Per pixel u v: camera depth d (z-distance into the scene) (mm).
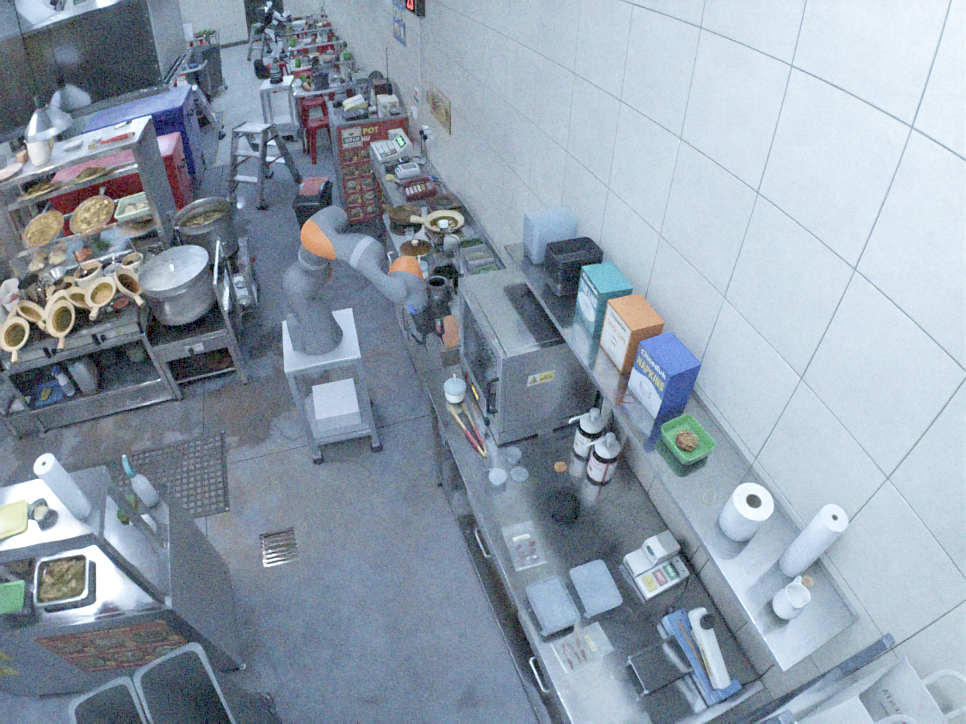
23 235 2899
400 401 3389
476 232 3184
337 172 4858
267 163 5514
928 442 826
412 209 3309
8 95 1626
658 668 1432
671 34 1249
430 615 2405
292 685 2089
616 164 1676
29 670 1539
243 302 3454
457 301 2716
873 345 926
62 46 1628
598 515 1893
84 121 6654
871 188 849
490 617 2411
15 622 1355
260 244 4664
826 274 1009
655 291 1647
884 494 943
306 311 2429
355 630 2321
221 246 3289
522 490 1965
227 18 10879
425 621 2381
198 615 1764
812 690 1022
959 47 592
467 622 2388
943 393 783
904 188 780
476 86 2694
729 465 1360
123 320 2753
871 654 952
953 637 769
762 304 1216
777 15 921
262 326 3856
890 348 887
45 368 3123
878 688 884
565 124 1922
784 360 1184
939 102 662
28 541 1153
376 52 5225
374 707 2055
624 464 2058
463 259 2940
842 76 831
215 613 1958
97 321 2740
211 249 3379
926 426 828
